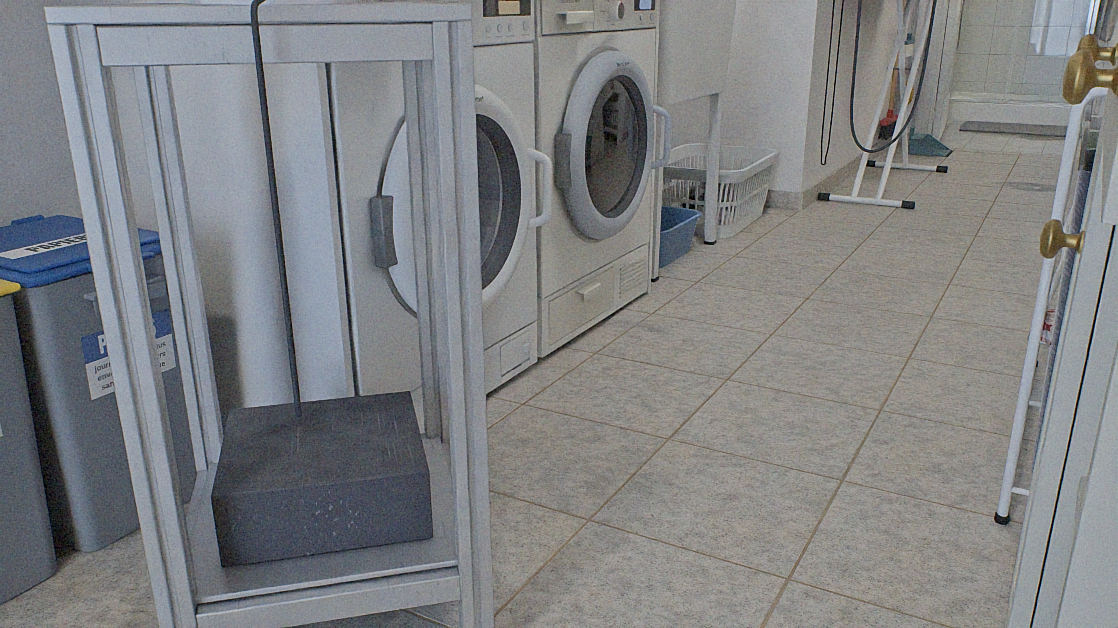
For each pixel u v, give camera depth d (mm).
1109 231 730
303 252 1502
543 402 1941
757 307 2529
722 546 1431
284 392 1633
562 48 1980
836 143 4045
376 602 1111
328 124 1410
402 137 1531
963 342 2269
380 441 1227
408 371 1686
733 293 2649
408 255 1558
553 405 1927
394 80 1519
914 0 4731
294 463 1170
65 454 1349
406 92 1275
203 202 1586
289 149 1448
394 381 1654
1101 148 750
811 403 1932
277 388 1639
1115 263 725
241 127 1486
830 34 3531
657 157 2639
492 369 1949
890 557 1401
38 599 1310
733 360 2162
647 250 2577
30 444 1287
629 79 2209
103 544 1425
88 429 1362
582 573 1365
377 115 1497
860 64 4203
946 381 2040
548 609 1285
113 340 930
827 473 1648
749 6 3527
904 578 1351
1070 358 772
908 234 3296
